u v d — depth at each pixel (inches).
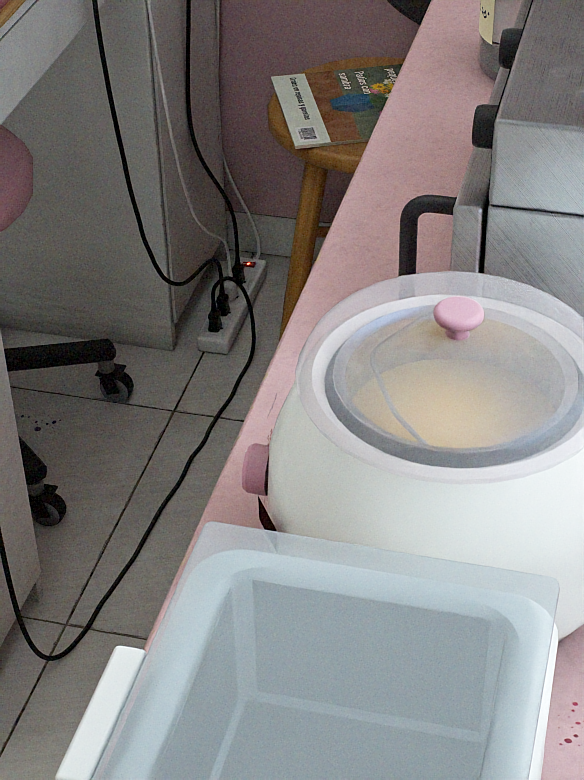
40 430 88.96
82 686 73.45
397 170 41.48
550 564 25.57
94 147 87.06
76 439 88.25
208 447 87.47
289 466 26.80
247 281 98.73
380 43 92.00
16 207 76.37
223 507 30.82
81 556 80.57
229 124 98.07
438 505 24.98
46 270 93.43
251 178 100.14
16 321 96.56
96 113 85.63
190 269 95.13
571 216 30.51
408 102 44.61
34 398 91.36
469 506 24.94
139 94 84.18
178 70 87.17
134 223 89.60
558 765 25.59
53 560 80.37
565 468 25.28
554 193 30.25
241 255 103.47
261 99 96.37
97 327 95.18
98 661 74.70
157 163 86.67
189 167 91.90
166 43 84.41
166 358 94.34
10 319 96.59
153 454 87.08
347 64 86.39
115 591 78.46
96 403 90.88
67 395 91.65
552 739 26.02
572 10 33.55
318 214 82.52
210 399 90.98
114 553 80.69
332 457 25.75
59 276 93.46
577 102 30.12
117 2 81.08
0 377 68.29
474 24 48.78
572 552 25.74
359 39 92.18
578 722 26.29
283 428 27.33
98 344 88.64
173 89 86.77
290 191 99.99
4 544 71.52
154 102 84.55
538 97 30.31
